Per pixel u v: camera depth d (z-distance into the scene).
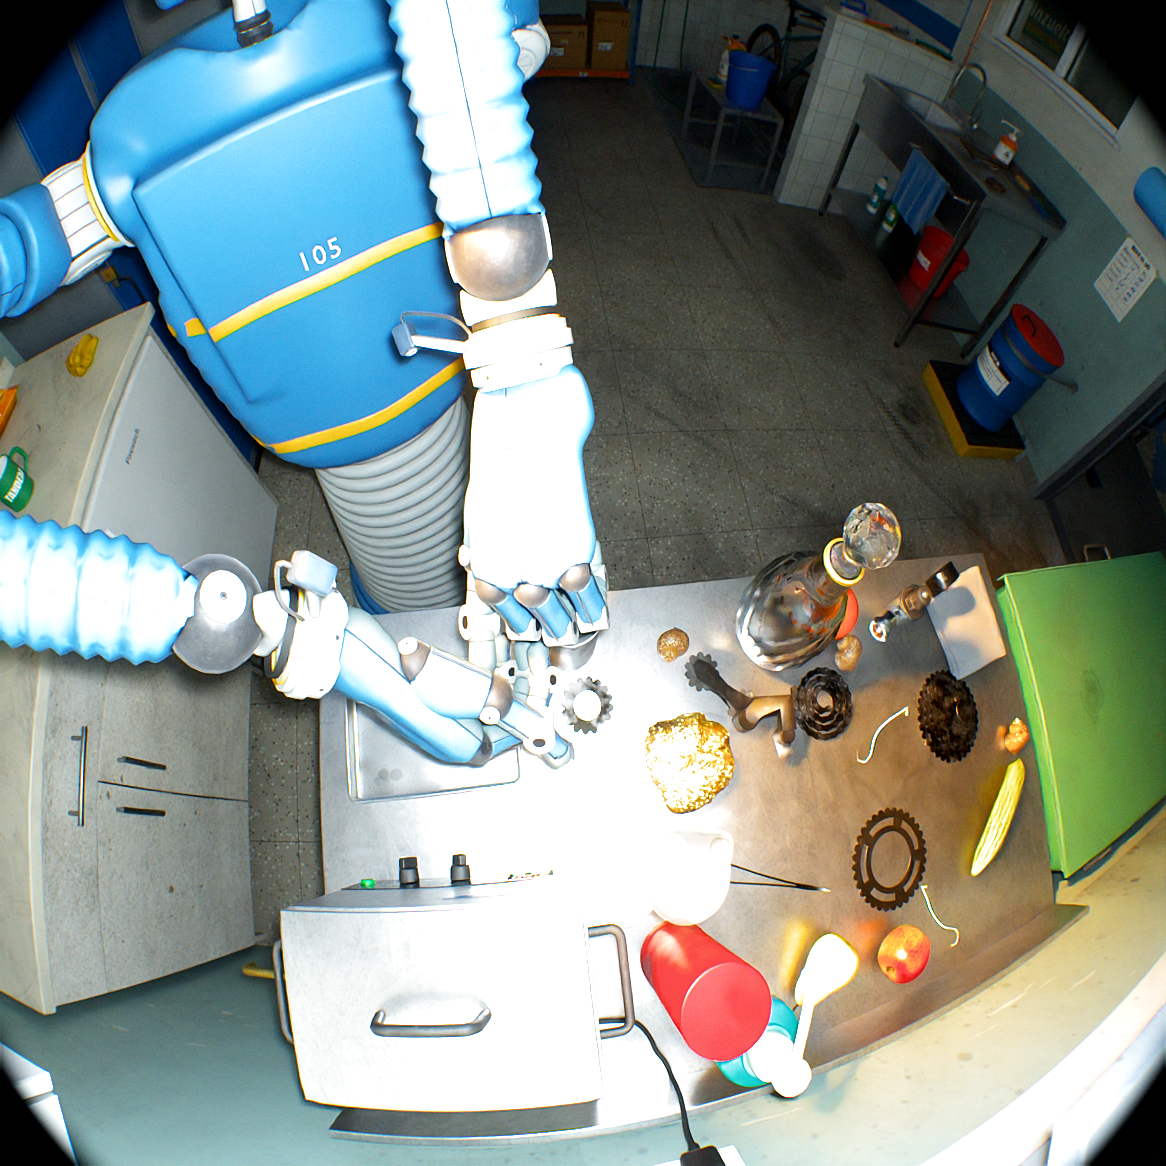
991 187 1.382
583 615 0.439
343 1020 0.325
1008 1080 0.271
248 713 1.331
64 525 0.655
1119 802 0.594
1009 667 0.691
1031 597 0.719
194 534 1.123
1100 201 1.117
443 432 0.911
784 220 2.477
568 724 0.628
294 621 0.346
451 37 0.207
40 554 0.205
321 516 1.677
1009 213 1.378
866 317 2.231
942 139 1.500
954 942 0.545
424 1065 0.319
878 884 0.574
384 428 0.753
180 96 0.299
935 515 1.844
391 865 0.560
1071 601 0.725
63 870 0.546
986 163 1.507
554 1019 0.341
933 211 1.599
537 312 0.355
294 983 0.331
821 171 2.333
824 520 1.789
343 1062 0.312
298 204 0.445
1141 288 1.068
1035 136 1.311
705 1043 0.316
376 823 0.575
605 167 2.534
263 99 0.347
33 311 0.739
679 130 2.796
